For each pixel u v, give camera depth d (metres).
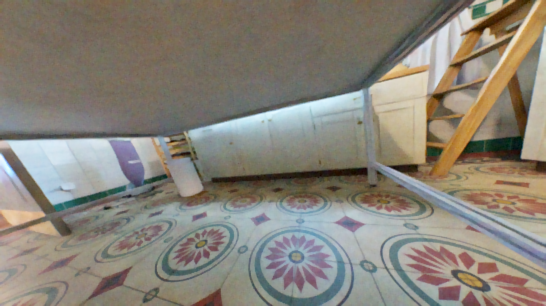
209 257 0.504
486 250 0.379
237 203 0.934
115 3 0.193
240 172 1.365
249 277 0.405
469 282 0.315
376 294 0.319
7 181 0.811
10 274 0.576
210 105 0.705
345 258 0.419
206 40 0.283
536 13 0.637
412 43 0.365
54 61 0.277
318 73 0.522
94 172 1.489
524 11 0.749
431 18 0.305
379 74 0.555
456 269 0.344
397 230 0.496
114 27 0.227
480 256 0.366
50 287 0.479
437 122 1.244
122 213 1.075
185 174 1.219
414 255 0.396
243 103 0.758
